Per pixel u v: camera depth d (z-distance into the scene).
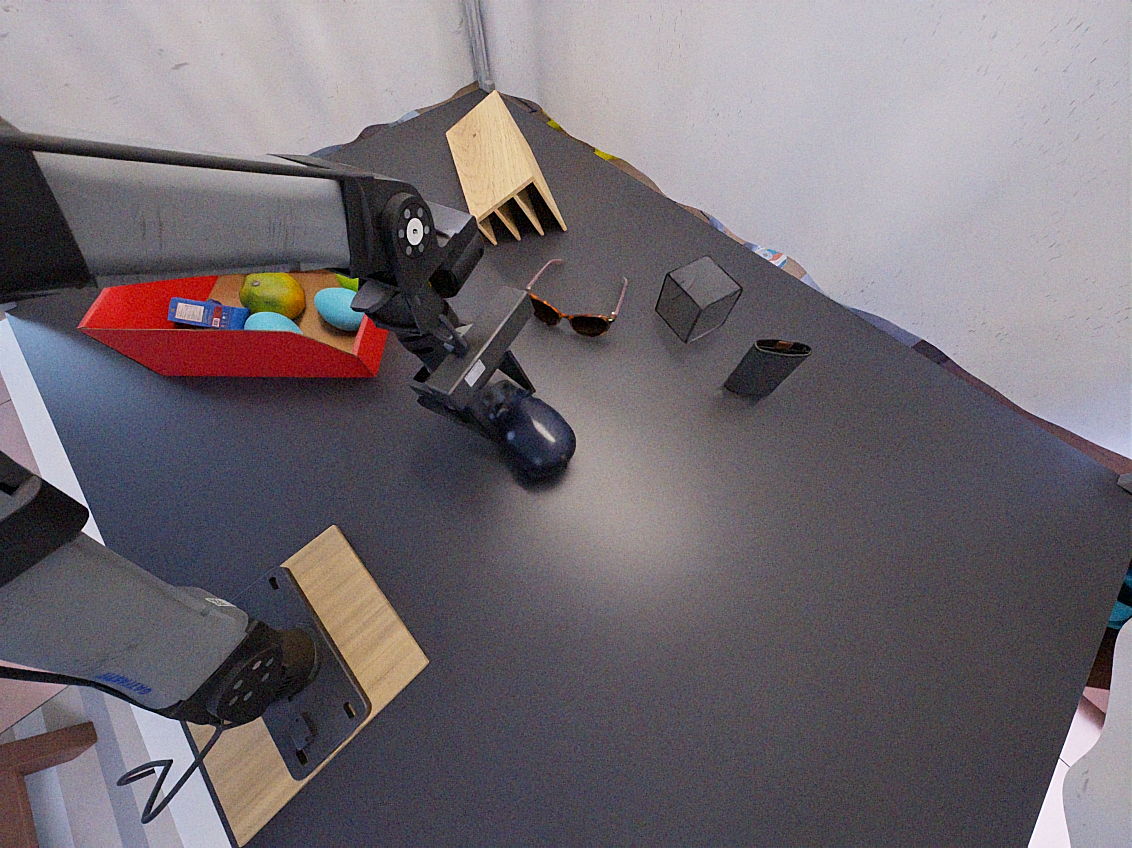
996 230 0.449
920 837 0.341
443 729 0.369
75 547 0.169
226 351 0.482
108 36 0.523
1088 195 0.388
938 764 0.363
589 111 0.744
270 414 0.513
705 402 0.530
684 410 0.524
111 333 0.449
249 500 0.463
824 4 0.431
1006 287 0.478
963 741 0.371
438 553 0.439
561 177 0.745
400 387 0.534
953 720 0.378
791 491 0.476
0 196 0.114
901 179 0.475
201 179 0.162
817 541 0.450
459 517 0.457
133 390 0.527
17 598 0.154
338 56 0.707
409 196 0.258
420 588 0.423
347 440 0.498
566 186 0.733
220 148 0.664
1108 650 0.904
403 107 0.823
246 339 0.460
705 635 0.406
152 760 0.359
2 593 0.149
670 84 0.612
